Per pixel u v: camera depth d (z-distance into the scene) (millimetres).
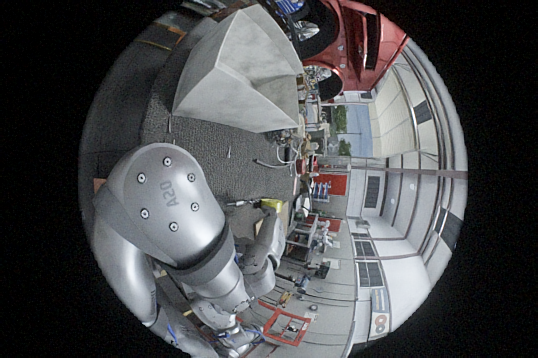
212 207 76
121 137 318
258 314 1226
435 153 1138
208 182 258
